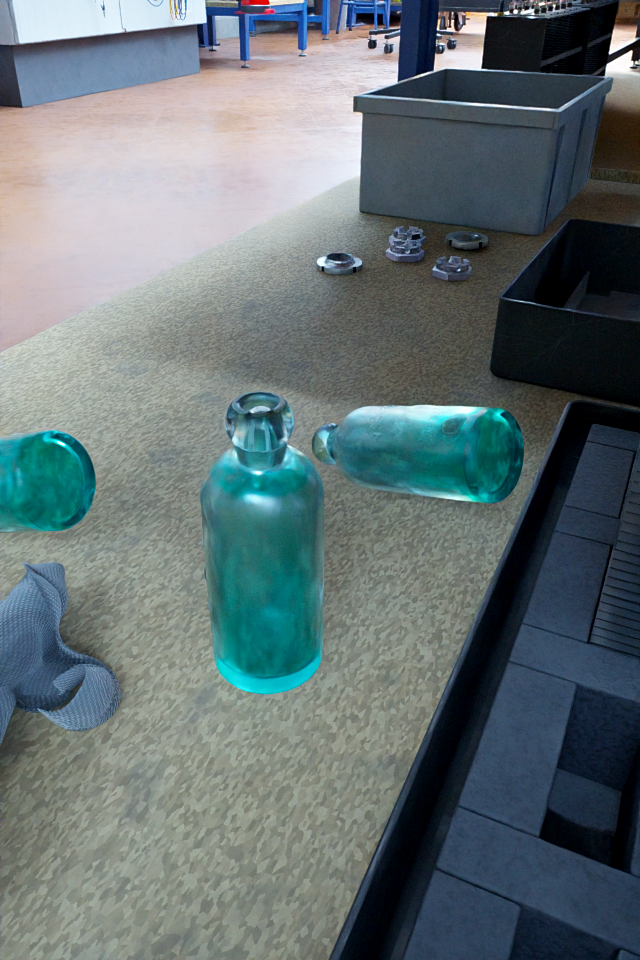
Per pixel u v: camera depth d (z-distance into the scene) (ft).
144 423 2.266
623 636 1.197
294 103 10.664
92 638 1.554
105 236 5.637
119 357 2.636
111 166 7.492
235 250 3.589
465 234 3.657
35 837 1.204
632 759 1.174
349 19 22.015
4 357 2.635
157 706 1.414
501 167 3.675
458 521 1.877
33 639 1.330
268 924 1.097
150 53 12.191
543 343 2.376
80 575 1.712
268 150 8.112
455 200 3.849
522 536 1.515
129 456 2.117
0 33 9.879
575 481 1.583
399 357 2.639
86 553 1.774
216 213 6.141
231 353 2.664
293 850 1.187
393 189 3.965
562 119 3.474
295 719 1.391
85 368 2.566
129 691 1.443
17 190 6.728
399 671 1.484
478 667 1.361
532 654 1.191
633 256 3.052
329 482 2.014
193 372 2.542
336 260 3.432
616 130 6.050
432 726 1.055
